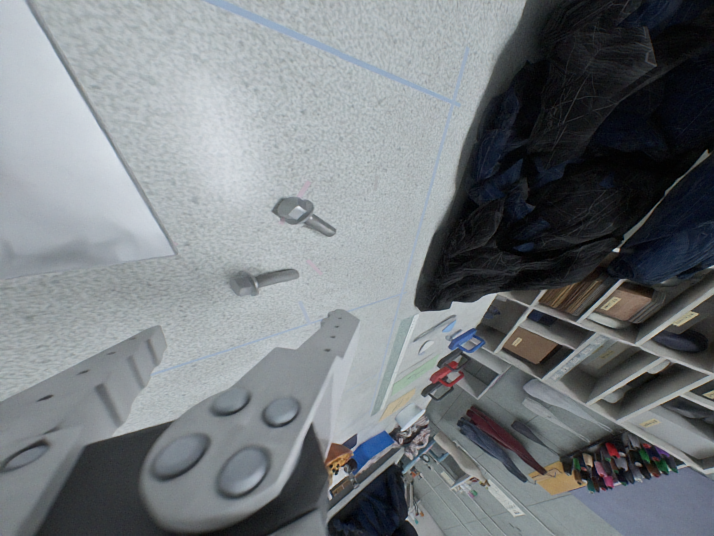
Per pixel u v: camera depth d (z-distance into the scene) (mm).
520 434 2277
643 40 154
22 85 77
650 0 150
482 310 665
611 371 1482
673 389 1101
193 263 148
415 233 267
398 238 254
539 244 250
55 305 121
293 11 110
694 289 1064
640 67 152
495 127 212
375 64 143
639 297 1103
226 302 177
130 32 88
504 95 205
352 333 85
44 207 94
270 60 115
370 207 206
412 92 167
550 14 198
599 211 209
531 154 234
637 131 186
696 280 1018
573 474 1973
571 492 2036
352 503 1610
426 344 524
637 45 155
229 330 194
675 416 1177
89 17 82
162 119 105
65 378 56
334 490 4547
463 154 237
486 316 1787
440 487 3908
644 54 152
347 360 77
